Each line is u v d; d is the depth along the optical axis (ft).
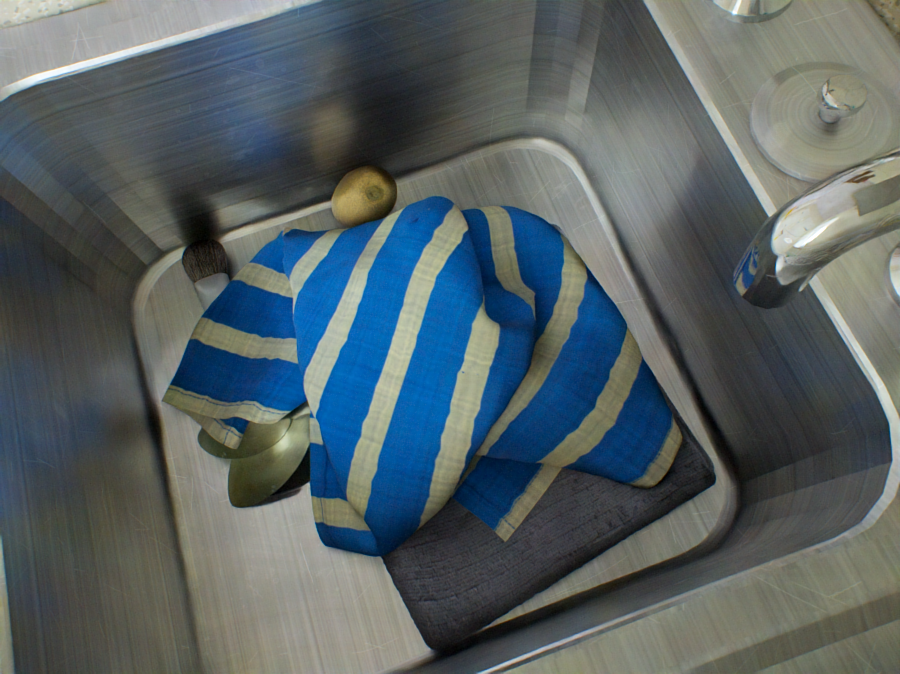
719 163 1.325
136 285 1.850
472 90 1.770
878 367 1.125
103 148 1.565
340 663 1.538
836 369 1.193
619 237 1.836
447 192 1.922
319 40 1.513
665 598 1.055
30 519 1.184
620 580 1.566
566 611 1.508
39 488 1.233
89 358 1.550
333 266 1.656
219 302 1.748
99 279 1.720
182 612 1.544
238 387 1.668
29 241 1.497
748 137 1.277
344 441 1.493
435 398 1.436
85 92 1.444
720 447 1.652
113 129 1.534
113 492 1.448
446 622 1.457
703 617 1.014
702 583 1.074
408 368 1.475
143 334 1.817
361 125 1.746
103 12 1.433
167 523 1.617
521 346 1.447
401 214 1.621
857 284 1.173
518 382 1.418
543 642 1.081
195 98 1.533
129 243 1.786
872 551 1.035
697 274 1.522
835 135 1.239
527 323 1.501
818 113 1.287
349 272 1.617
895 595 1.017
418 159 1.911
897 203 0.729
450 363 1.436
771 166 1.255
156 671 1.376
